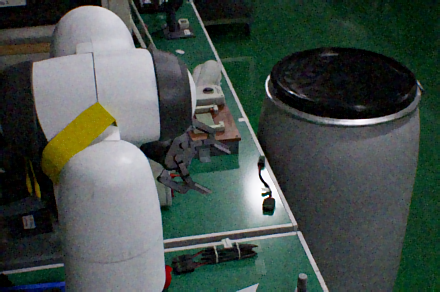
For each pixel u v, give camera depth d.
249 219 1.589
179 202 1.650
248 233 1.553
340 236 1.914
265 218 1.592
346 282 2.012
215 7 4.709
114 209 0.644
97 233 0.651
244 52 4.420
